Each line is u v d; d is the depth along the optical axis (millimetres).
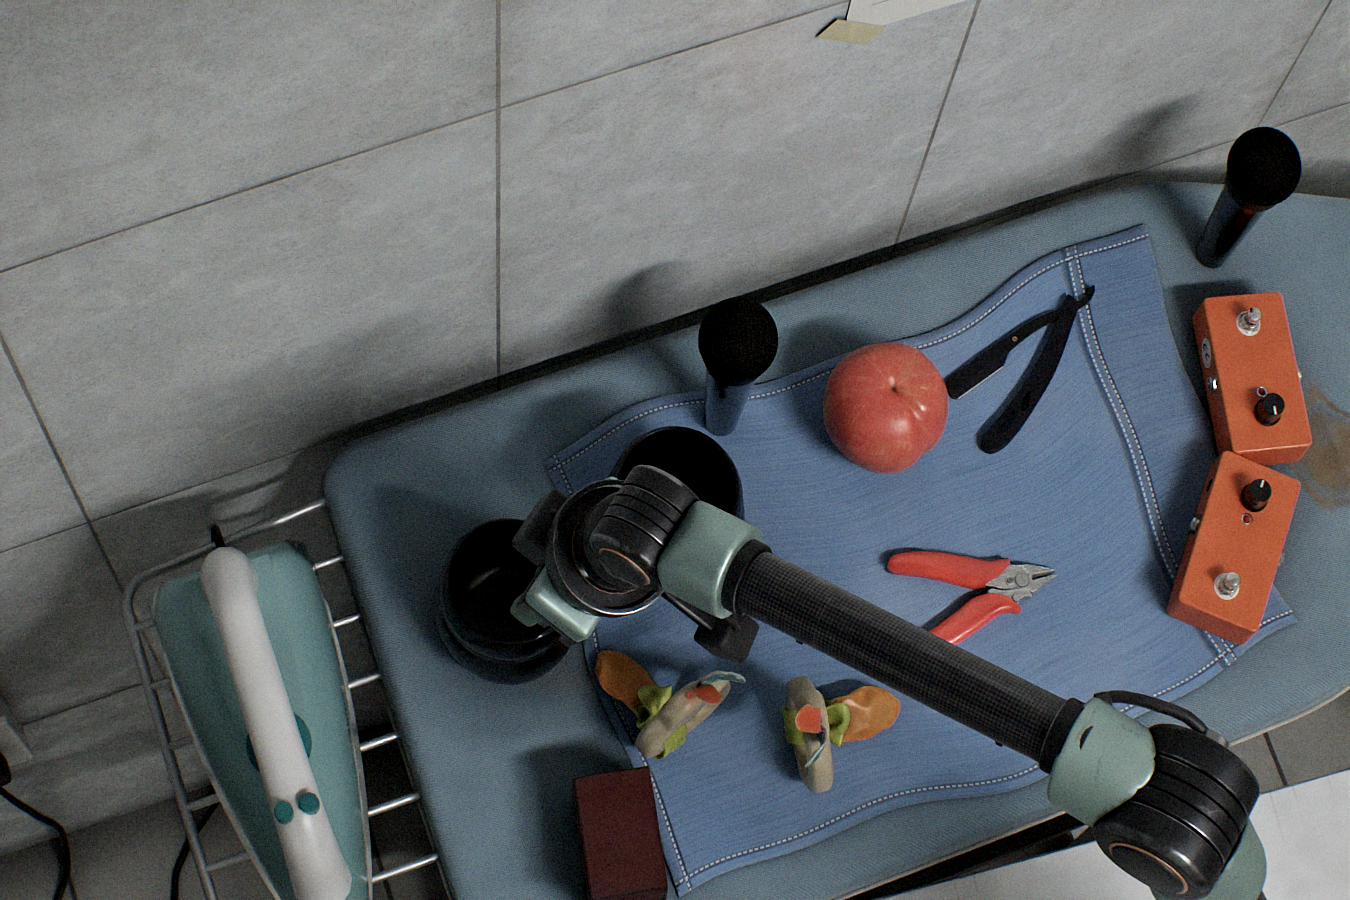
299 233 1393
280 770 1459
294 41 1199
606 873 1523
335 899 1502
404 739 1604
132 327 1420
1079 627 1650
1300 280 1747
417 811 2425
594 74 1352
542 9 1264
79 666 1938
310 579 1592
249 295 1442
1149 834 1128
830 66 1454
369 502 1645
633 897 1534
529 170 1432
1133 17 1550
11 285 1314
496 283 1563
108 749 2177
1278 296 1704
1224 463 1657
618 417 1674
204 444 1621
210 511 1737
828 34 1409
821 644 1210
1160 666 1644
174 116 1220
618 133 1431
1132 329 1722
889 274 1725
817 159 1573
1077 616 1652
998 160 1689
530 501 1654
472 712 1604
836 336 1707
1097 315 1724
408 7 1211
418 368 1642
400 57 1254
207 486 1691
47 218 1263
